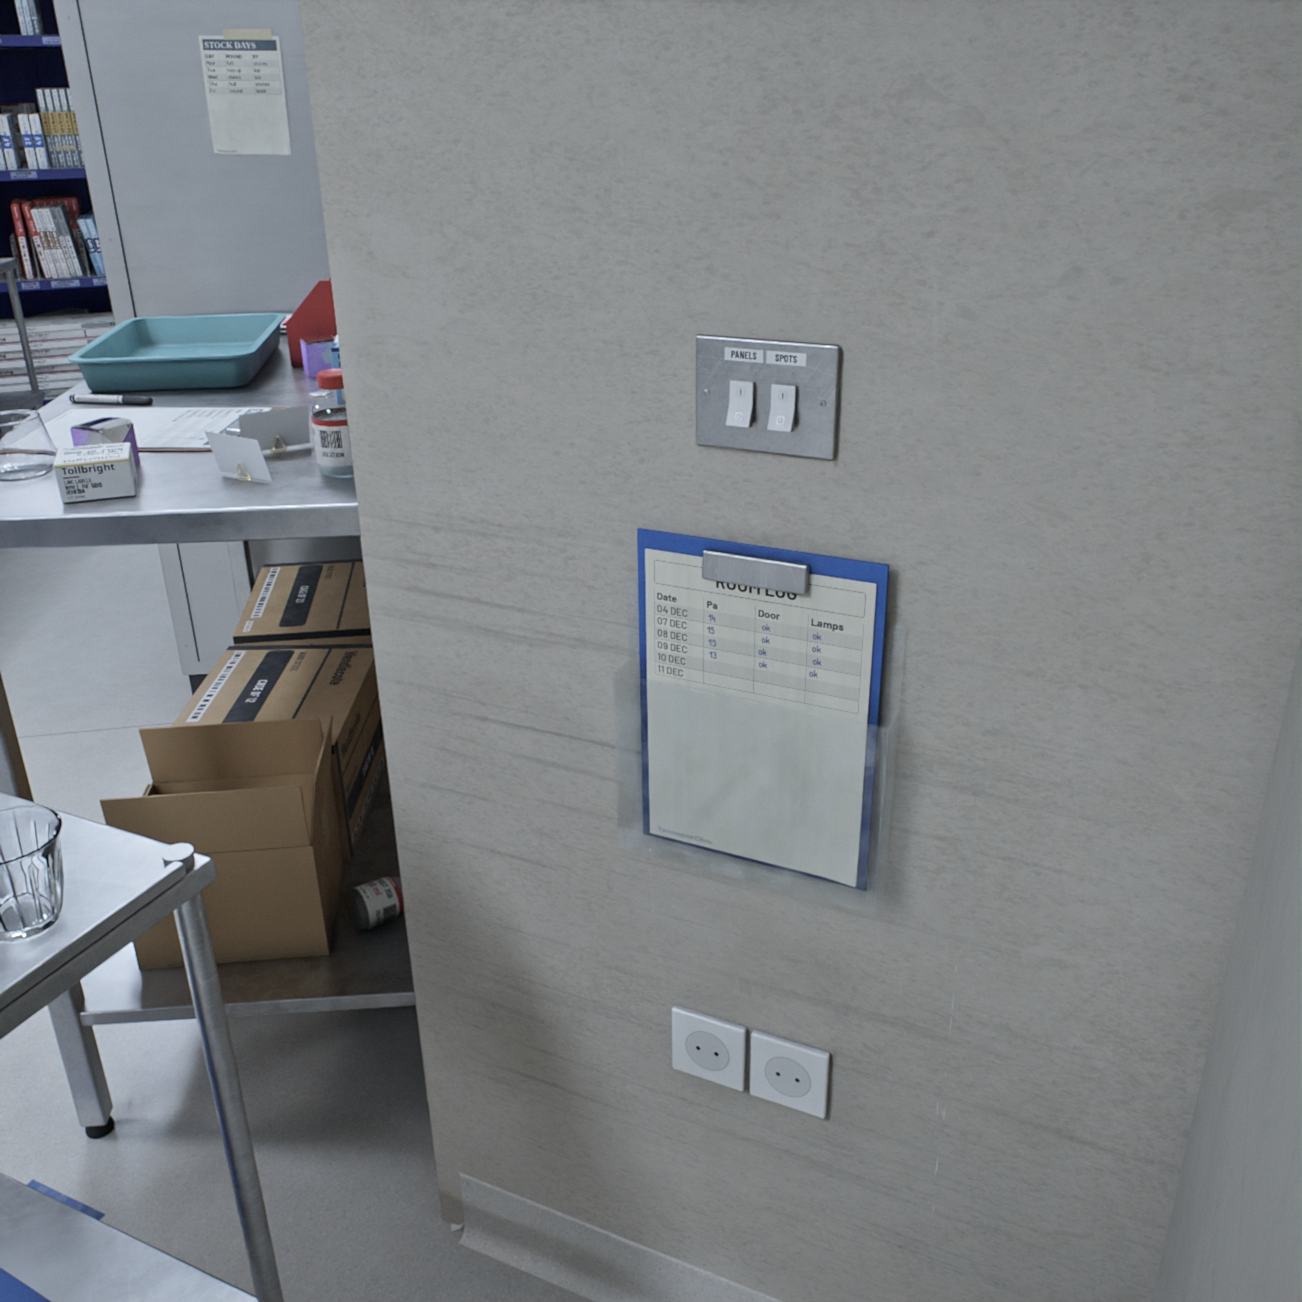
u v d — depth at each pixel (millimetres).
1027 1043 1144
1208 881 1006
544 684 1228
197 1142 1789
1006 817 1063
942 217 898
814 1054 1251
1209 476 888
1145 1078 1104
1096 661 976
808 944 1211
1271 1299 439
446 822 1365
